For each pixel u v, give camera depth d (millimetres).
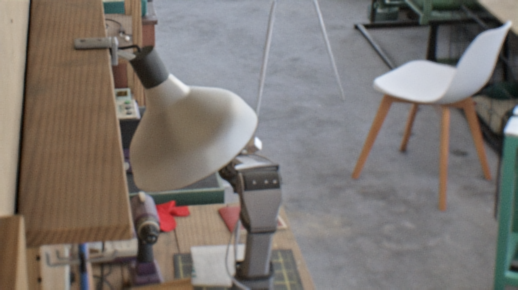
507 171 3855
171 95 1650
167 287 840
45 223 1138
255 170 2284
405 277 4353
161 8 7646
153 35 4931
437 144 5500
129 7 4761
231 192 5055
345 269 4417
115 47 1634
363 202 4943
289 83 6299
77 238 1133
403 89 4978
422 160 5333
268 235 2268
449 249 4548
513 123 3879
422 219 4788
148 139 1652
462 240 4615
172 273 2728
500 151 4008
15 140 1302
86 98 1453
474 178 5145
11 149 1246
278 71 6479
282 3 7705
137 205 2593
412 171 5224
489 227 4713
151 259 2617
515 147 3820
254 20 7367
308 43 6924
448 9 6141
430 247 4565
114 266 2762
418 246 4573
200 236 2895
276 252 2807
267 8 7605
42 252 1179
